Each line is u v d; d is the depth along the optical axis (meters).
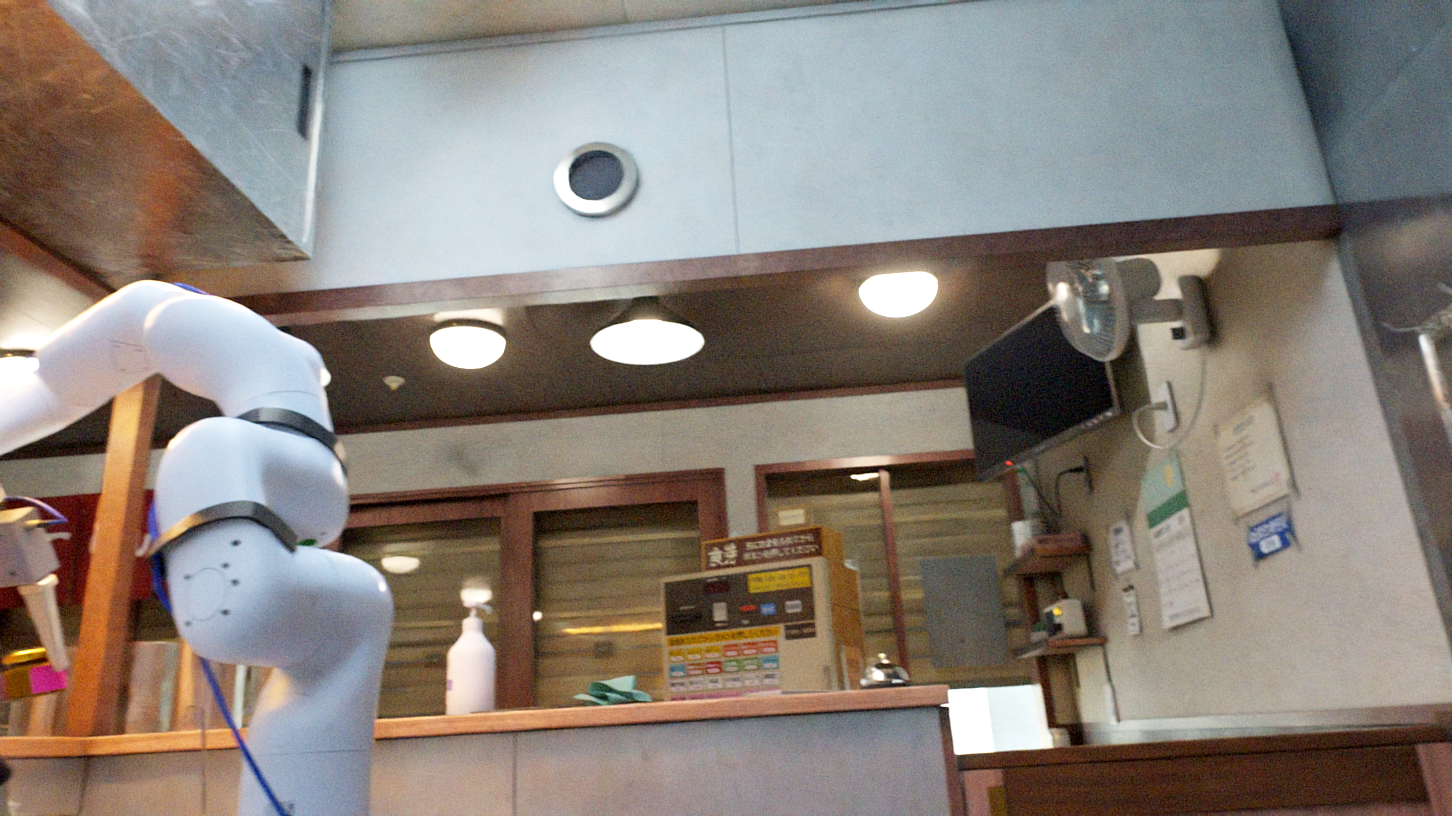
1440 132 1.463
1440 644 1.553
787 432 4.081
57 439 4.174
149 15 1.286
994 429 3.286
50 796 1.507
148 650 1.734
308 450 0.838
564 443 4.137
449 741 1.559
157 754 1.585
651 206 1.843
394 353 3.500
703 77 1.927
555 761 1.538
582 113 1.921
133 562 1.734
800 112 1.885
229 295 1.848
